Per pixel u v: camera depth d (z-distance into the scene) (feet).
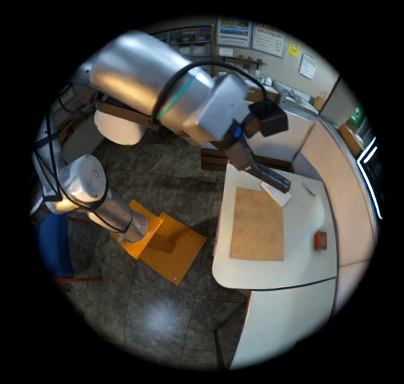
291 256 1.350
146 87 0.306
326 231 1.481
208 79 0.376
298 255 1.345
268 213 1.674
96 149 6.181
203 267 3.429
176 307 2.724
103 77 0.220
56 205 0.565
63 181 0.551
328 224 1.542
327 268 1.157
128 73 0.243
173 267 3.362
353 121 3.058
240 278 1.257
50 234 1.669
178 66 0.292
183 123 0.459
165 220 4.138
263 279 1.230
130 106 0.402
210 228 4.072
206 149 3.904
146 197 4.621
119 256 3.410
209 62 0.292
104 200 0.886
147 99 0.348
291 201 1.787
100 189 0.827
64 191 0.551
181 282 3.165
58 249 1.620
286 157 3.610
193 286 3.114
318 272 1.159
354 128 3.325
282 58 3.345
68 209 0.674
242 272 1.295
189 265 3.416
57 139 0.487
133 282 3.013
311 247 1.380
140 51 0.200
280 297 1.073
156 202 4.524
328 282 1.026
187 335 2.183
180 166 5.423
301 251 1.370
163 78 0.298
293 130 2.742
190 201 4.569
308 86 4.089
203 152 3.976
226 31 2.758
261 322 0.914
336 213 1.593
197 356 1.665
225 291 3.031
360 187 1.032
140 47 0.190
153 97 0.344
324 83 3.320
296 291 1.078
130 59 0.206
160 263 3.401
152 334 2.065
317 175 2.344
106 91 0.290
